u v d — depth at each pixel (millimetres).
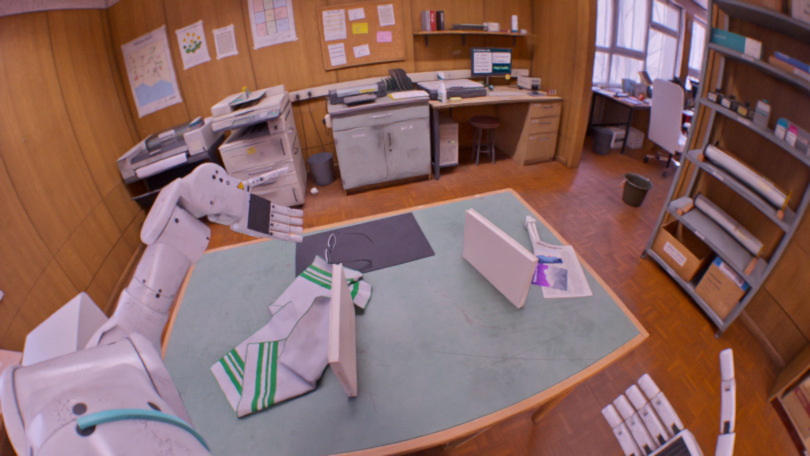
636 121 3382
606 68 3387
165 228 332
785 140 527
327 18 2311
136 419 66
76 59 1218
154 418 74
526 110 2646
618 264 1687
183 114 2404
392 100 2327
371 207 2521
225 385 540
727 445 90
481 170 2937
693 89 3697
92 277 1456
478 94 2536
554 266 781
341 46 2499
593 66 2230
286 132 2202
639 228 1957
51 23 787
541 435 946
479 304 708
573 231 2030
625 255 1743
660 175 2665
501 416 468
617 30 3000
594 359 526
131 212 2139
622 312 609
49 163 1071
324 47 2465
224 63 2278
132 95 2077
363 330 674
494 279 742
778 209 654
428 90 2532
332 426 478
